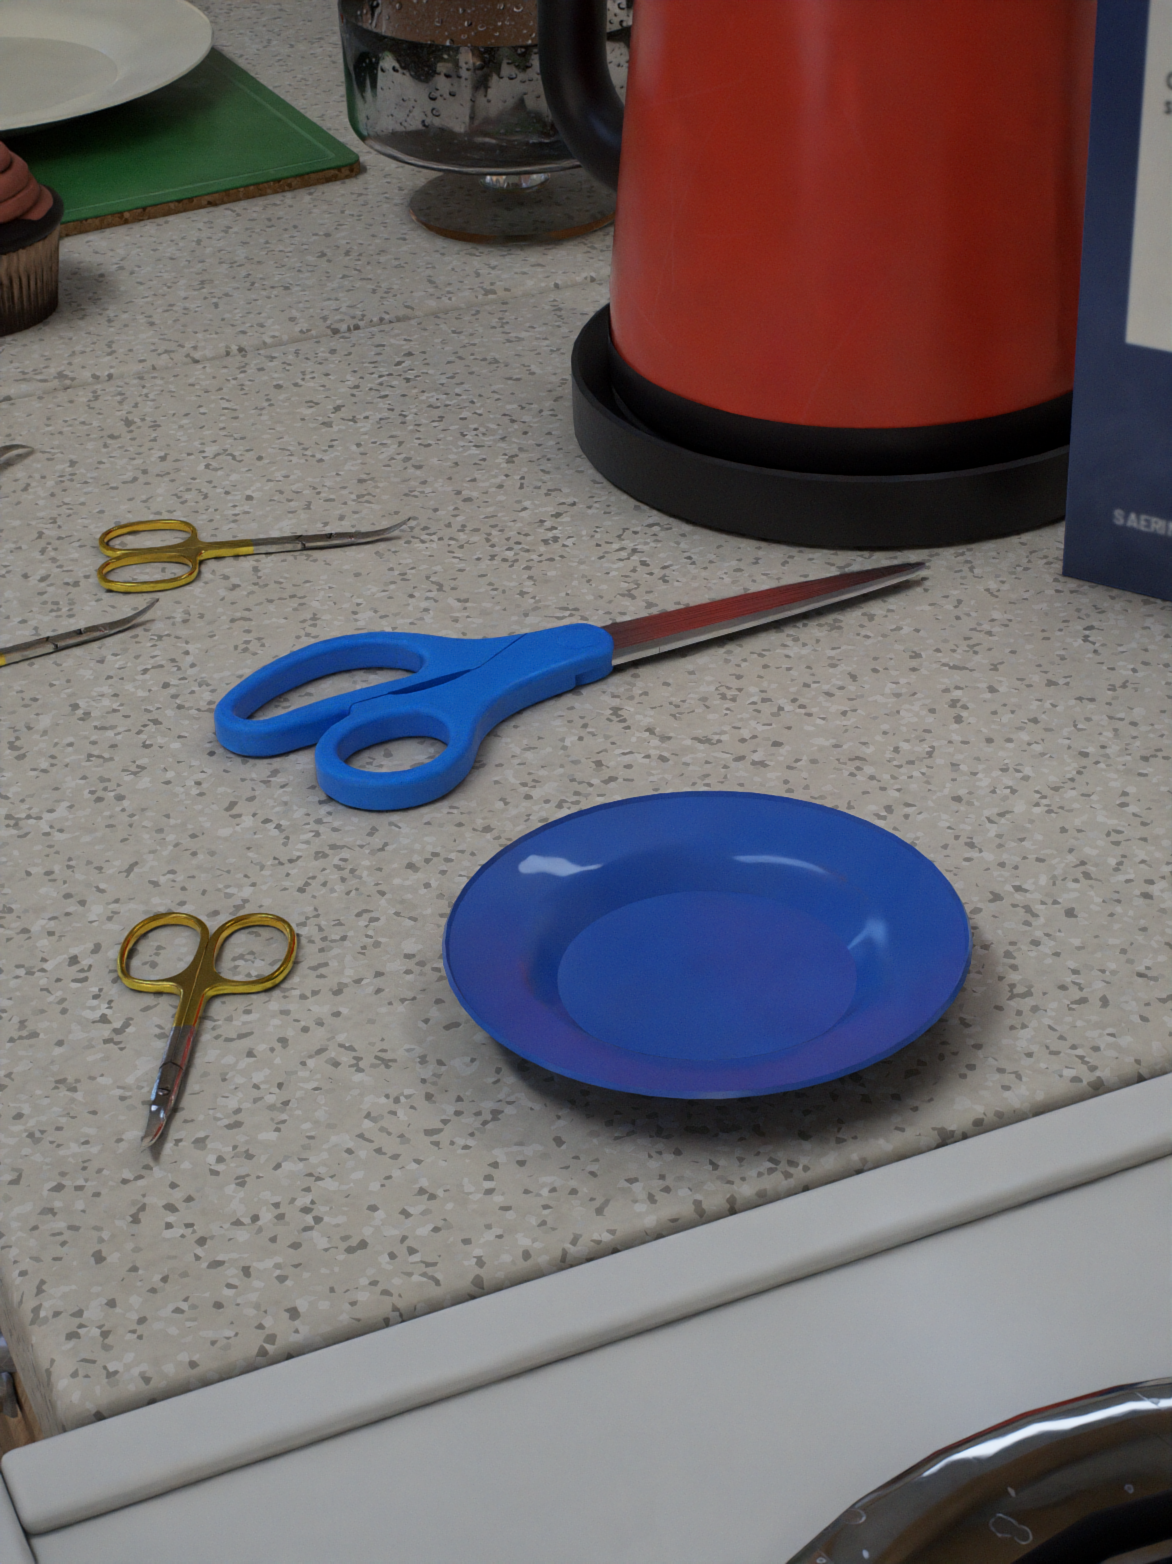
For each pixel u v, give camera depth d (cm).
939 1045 62.0
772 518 81.6
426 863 68.7
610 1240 57.2
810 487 80.7
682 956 64.3
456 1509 51.4
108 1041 63.2
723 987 63.3
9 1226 58.1
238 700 74.0
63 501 86.0
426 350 94.6
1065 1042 62.0
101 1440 52.5
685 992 63.1
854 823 66.7
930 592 79.3
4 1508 51.1
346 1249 57.1
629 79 82.6
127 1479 51.6
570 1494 51.6
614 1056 59.8
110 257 102.5
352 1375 53.7
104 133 111.8
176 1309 55.8
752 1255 56.1
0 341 96.4
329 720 73.3
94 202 105.5
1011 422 81.4
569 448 87.9
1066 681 75.0
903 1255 56.7
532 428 89.2
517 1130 60.1
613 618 78.7
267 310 97.9
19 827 70.7
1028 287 79.8
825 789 70.9
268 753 72.9
